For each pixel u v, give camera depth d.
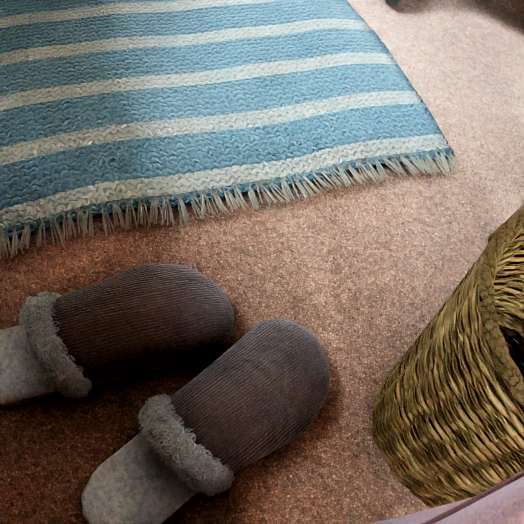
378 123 0.711
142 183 0.590
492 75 0.855
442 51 0.859
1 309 0.498
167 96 0.670
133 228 0.572
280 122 0.681
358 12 0.870
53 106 0.628
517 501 0.139
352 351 0.545
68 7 0.737
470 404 0.336
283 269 0.580
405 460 0.451
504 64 0.884
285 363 0.471
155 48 0.717
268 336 0.489
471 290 0.332
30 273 0.523
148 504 0.419
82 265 0.539
